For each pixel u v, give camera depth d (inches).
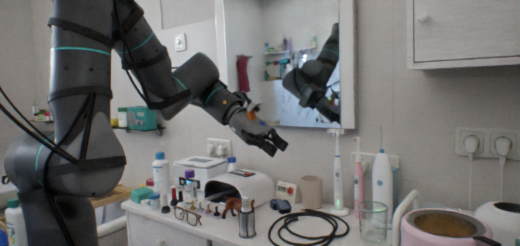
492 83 33.42
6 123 100.41
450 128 36.28
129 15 28.88
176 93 34.95
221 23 53.87
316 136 46.57
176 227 41.02
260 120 38.62
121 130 78.68
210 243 38.91
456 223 27.33
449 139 36.45
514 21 26.75
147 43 30.81
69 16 22.47
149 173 73.33
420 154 38.48
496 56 27.77
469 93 34.80
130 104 75.15
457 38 29.42
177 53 63.27
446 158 36.83
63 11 22.50
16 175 23.48
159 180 51.33
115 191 75.05
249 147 54.53
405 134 39.27
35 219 23.19
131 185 78.45
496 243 21.53
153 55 31.57
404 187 39.98
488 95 33.75
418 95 37.95
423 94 37.61
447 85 36.02
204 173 50.48
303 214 40.82
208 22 57.31
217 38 54.78
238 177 45.73
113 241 58.75
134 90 73.61
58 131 22.34
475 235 23.70
